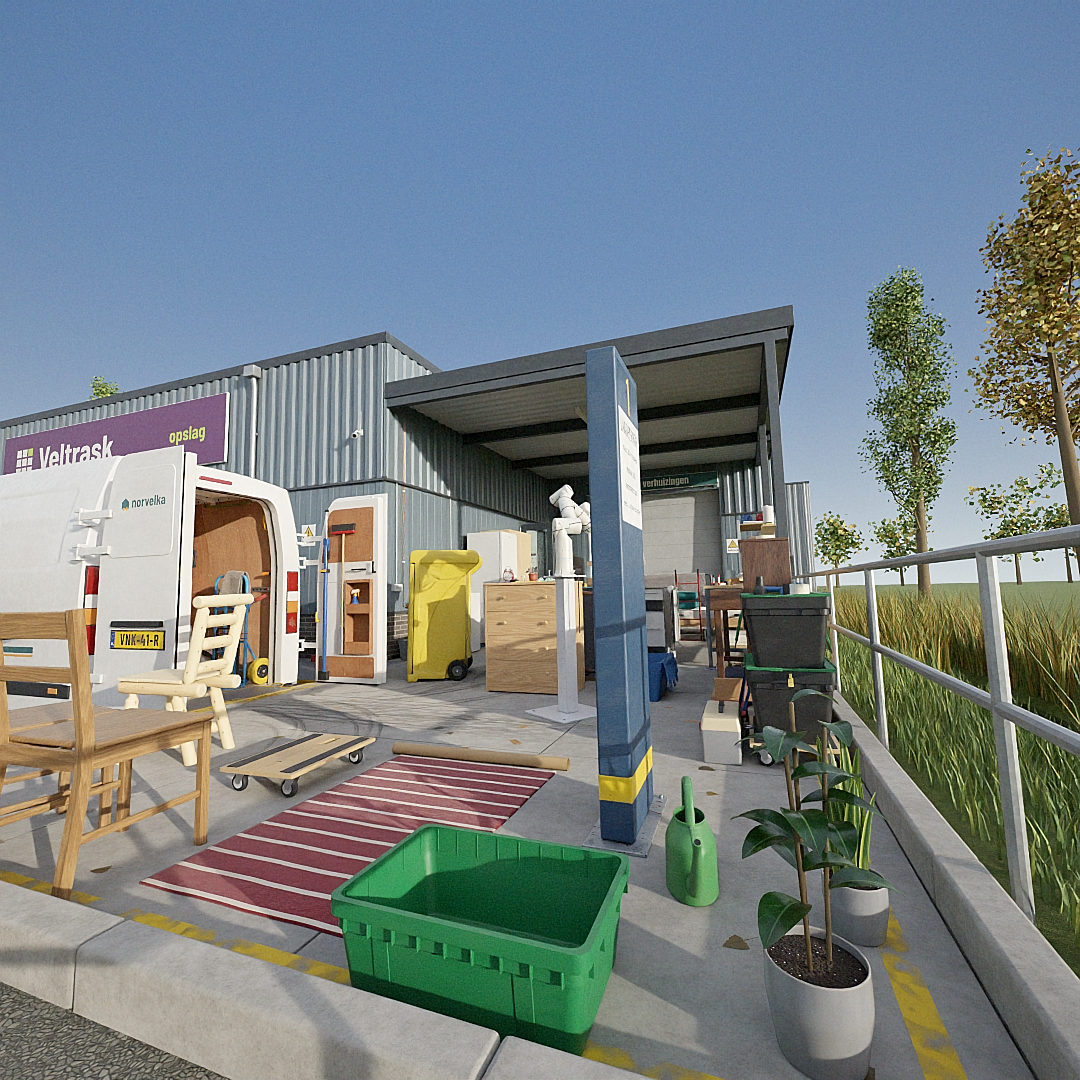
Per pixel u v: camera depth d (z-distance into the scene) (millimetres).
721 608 4052
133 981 1098
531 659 4565
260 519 5619
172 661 3343
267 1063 960
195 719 1916
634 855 1766
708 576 11950
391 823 2047
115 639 3546
